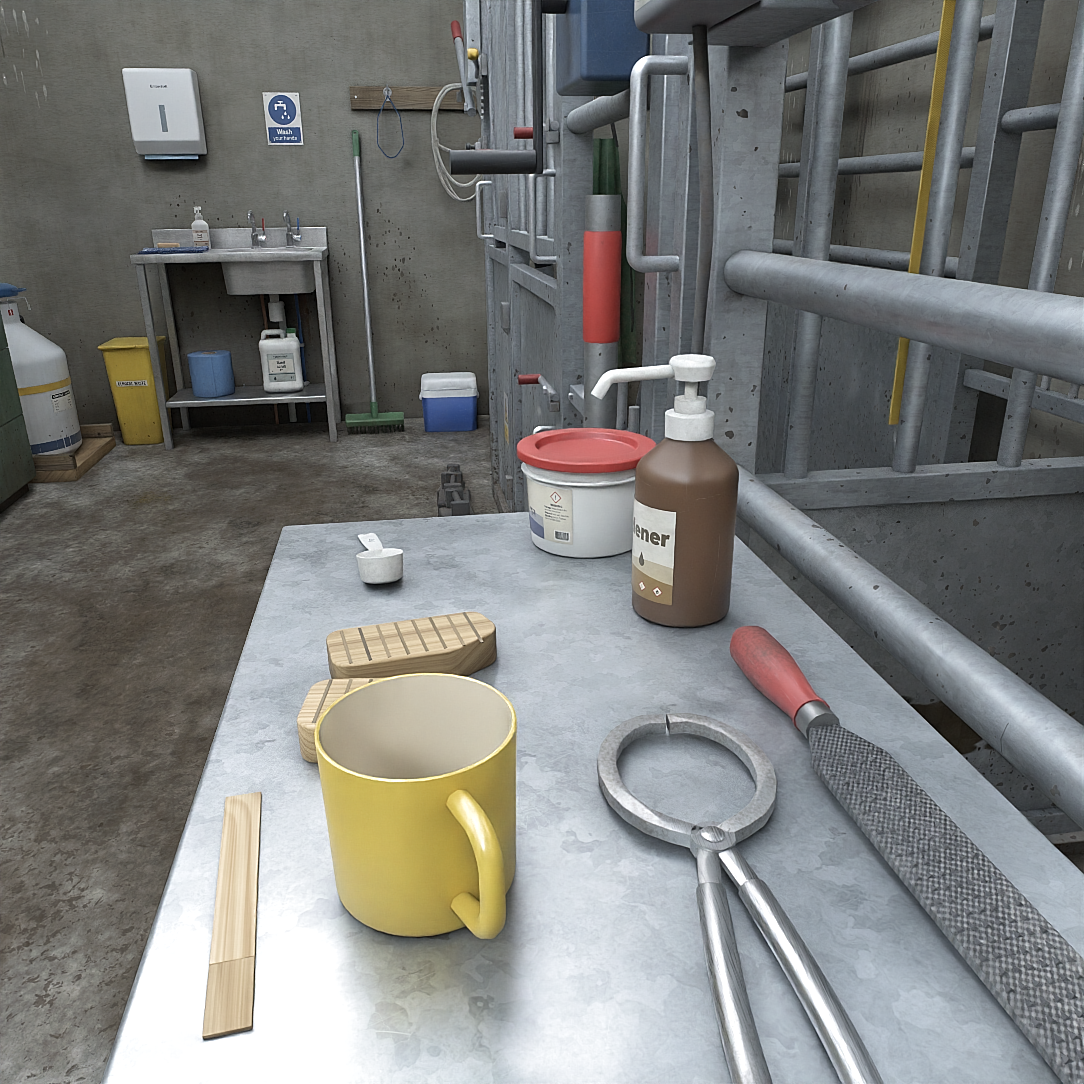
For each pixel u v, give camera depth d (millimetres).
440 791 354
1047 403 1698
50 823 1679
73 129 4057
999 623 1267
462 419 4446
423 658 572
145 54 3996
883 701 558
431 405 4404
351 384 4639
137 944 1403
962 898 386
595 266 1210
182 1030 342
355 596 714
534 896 406
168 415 4164
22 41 3912
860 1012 346
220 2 3969
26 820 1688
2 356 3365
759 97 856
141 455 4108
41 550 2998
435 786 353
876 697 563
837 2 667
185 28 3984
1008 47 1719
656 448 639
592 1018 345
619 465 744
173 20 3967
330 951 377
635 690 574
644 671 597
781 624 660
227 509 3377
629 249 1010
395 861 365
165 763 1854
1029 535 1223
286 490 3590
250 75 4084
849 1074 309
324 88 4146
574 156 1673
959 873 400
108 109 4049
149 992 359
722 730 507
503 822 385
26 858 1590
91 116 4049
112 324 4369
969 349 535
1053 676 1315
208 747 1907
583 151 1672
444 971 367
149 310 3971
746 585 727
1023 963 355
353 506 3394
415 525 868
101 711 2046
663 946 378
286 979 364
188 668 2230
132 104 3943
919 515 1187
